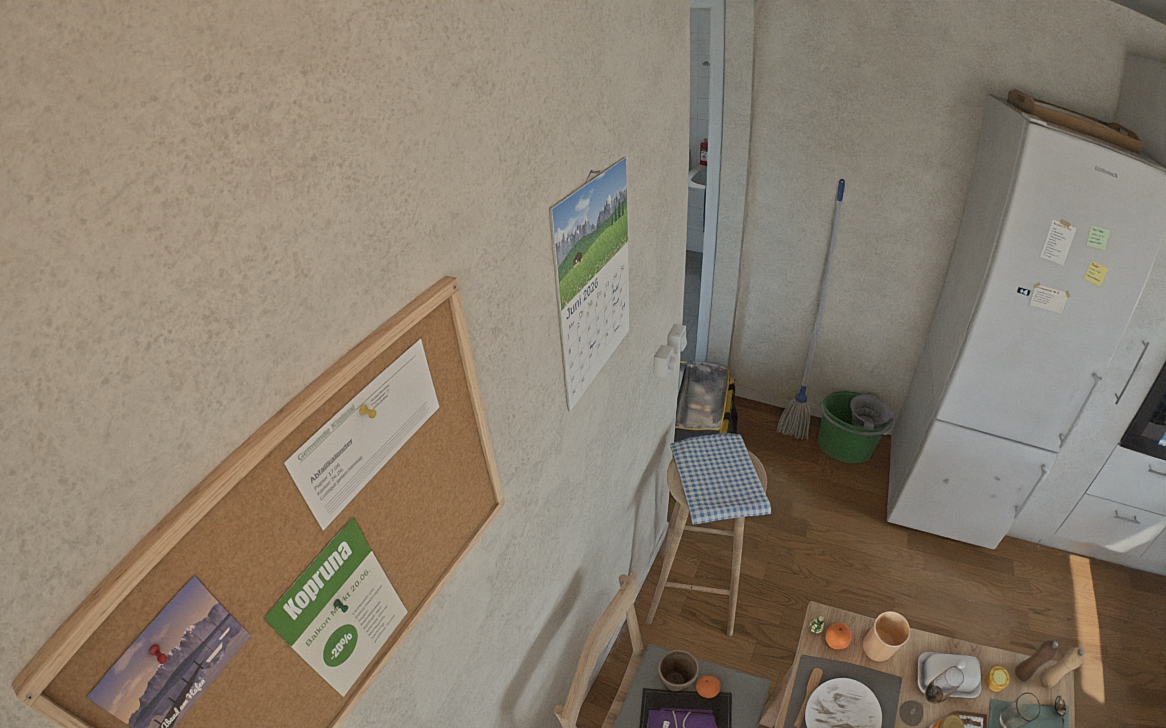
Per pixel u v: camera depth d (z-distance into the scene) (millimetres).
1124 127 1153
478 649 940
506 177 685
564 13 689
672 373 1779
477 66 566
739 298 2743
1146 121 1096
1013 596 1875
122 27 225
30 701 220
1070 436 1526
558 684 1490
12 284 213
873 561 2157
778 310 2675
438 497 700
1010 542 2096
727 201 2396
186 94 289
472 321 701
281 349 437
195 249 336
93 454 288
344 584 556
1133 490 1580
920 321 2321
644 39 960
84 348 270
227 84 315
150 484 337
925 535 2219
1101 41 1200
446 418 678
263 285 404
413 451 630
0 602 217
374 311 535
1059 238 1269
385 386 558
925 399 2101
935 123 1791
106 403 293
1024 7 1317
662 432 1851
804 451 2720
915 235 2110
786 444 2770
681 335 1607
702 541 2347
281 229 405
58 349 252
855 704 1048
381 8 417
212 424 385
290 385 456
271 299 415
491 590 935
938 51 1614
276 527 455
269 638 461
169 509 355
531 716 1335
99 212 258
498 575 948
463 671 903
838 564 2172
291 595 482
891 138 1925
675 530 1732
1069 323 1385
